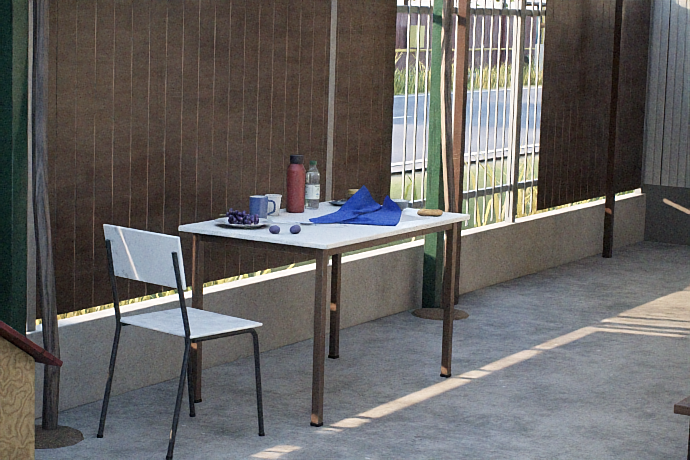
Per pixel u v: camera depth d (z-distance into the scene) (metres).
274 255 7.678
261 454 5.910
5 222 5.887
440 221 6.933
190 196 7.063
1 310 5.943
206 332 5.870
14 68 5.801
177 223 7.002
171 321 6.049
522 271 10.031
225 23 7.156
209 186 7.176
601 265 10.572
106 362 6.634
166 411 6.482
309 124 7.827
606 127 11.041
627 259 10.865
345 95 8.085
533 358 7.685
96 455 5.827
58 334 5.955
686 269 10.516
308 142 7.835
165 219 6.926
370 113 8.312
